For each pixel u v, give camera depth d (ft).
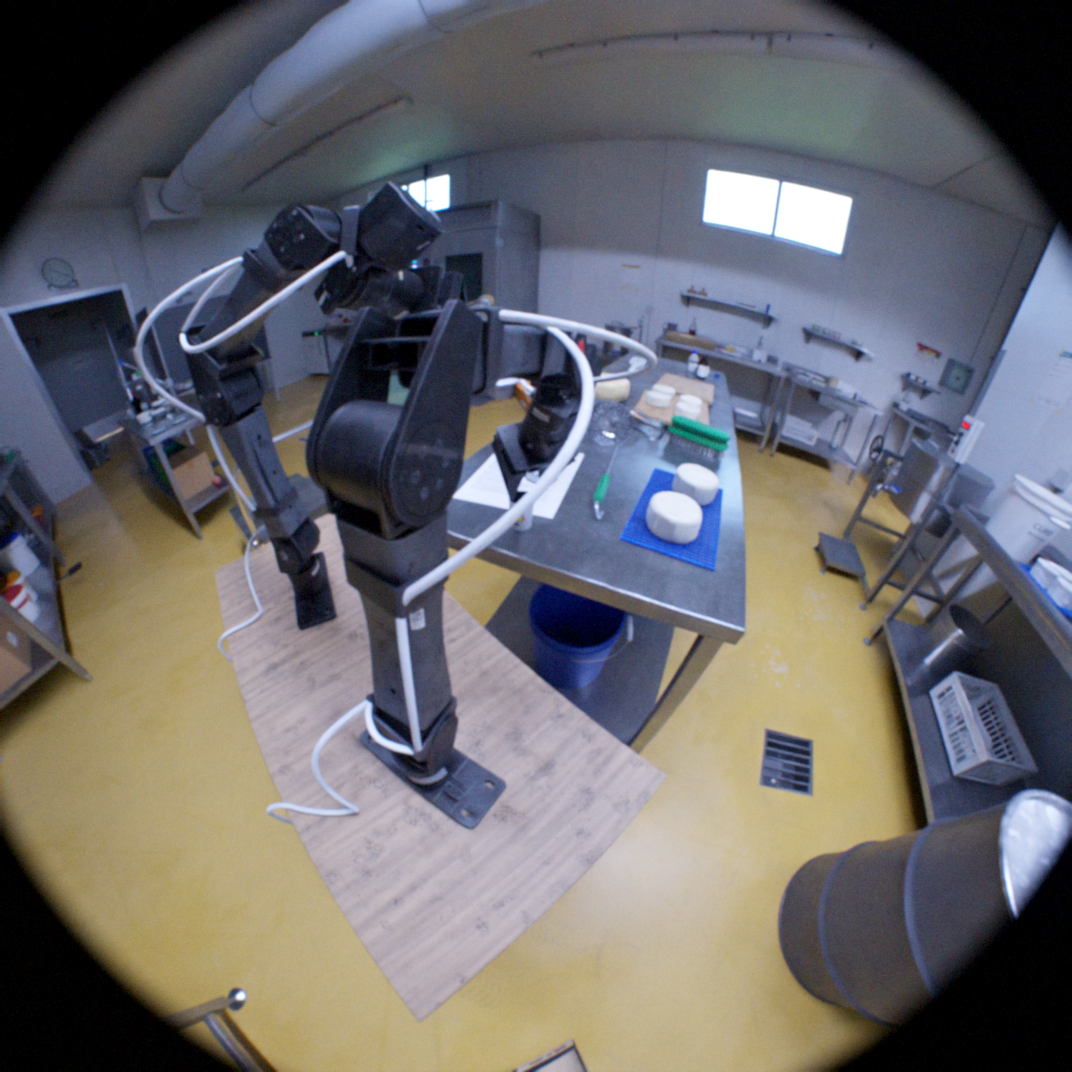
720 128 6.005
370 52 2.646
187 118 3.636
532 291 12.279
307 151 6.885
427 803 1.140
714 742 3.725
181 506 5.900
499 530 0.627
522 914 0.828
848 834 2.483
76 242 5.163
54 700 2.703
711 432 3.041
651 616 1.830
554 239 11.238
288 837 2.522
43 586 3.533
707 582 1.885
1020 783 1.847
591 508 2.395
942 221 4.956
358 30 2.278
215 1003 1.027
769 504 8.157
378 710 0.990
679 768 3.503
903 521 8.113
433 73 4.518
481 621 5.208
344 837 0.973
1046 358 2.503
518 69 4.568
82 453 8.782
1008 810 0.859
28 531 4.435
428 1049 1.242
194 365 1.007
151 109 2.912
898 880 1.210
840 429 9.591
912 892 1.055
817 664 4.491
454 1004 1.560
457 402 0.642
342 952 1.763
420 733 0.929
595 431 3.245
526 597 4.566
